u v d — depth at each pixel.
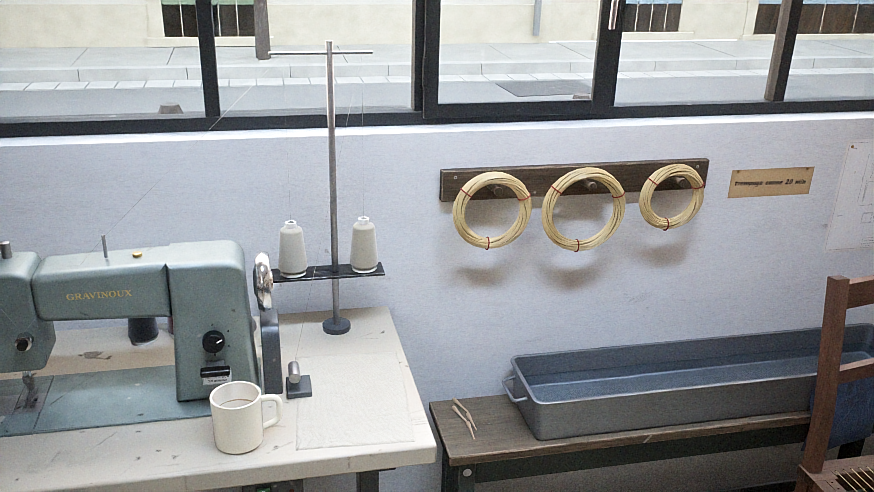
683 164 1.815
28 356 1.366
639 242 1.941
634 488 2.256
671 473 2.264
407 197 1.767
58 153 1.575
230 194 1.680
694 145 1.870
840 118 1.930
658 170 1.809
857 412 1.981
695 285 2.027
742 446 2.006
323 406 1.467
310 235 1.754
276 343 1.466
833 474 1.811
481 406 1.953
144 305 1.373
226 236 1.714
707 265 2.011
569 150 1.806
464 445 1.812
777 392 1.921
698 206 1.850
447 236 1.825
